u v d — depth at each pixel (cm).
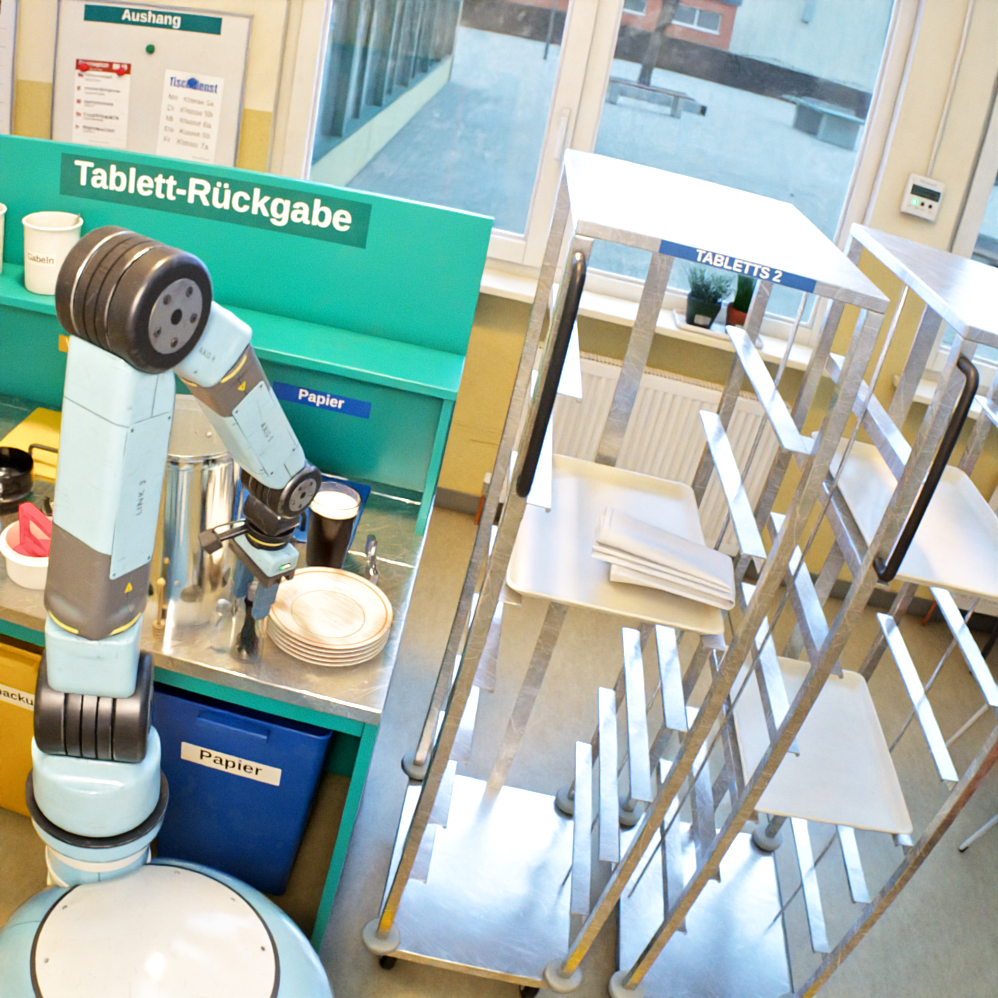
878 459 155.7
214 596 149.1
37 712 103.9
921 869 214.5
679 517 162.5
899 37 248.3
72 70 313.5
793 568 152.3
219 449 152.6
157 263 82.3
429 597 305.5
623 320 294.0
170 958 105.4
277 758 176.0
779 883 211.3
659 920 184.4
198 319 88.9
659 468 316.6
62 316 87.1
